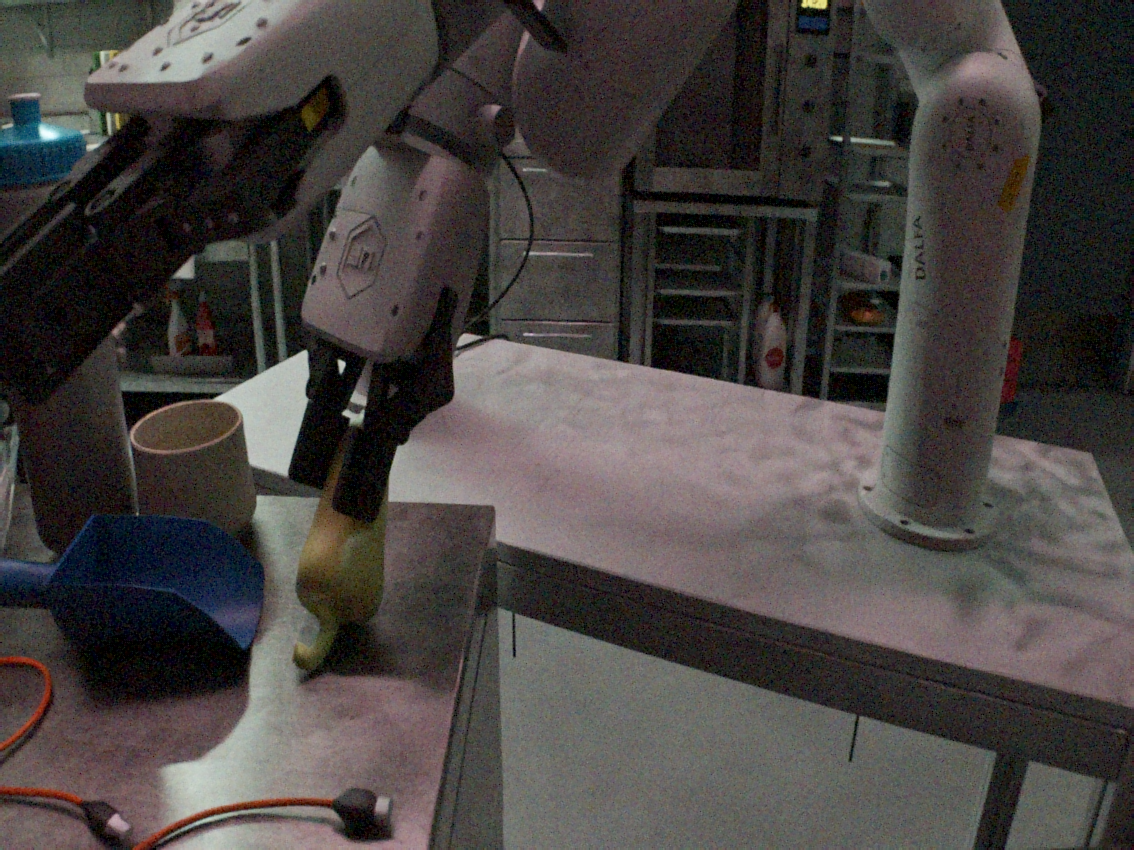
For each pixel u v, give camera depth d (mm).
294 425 811
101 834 338
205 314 3032
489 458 759
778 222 3399
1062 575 602
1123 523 2569
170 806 355
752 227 2786
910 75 698
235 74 217
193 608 422
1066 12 3164
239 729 402
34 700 406
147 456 502
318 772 381
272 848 341
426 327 435
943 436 624
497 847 643
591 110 370
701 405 878
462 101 445
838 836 1526
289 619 483
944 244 589
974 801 1589
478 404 867
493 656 606
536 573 637
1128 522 2575
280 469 728
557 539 642
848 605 572
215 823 350
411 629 481
